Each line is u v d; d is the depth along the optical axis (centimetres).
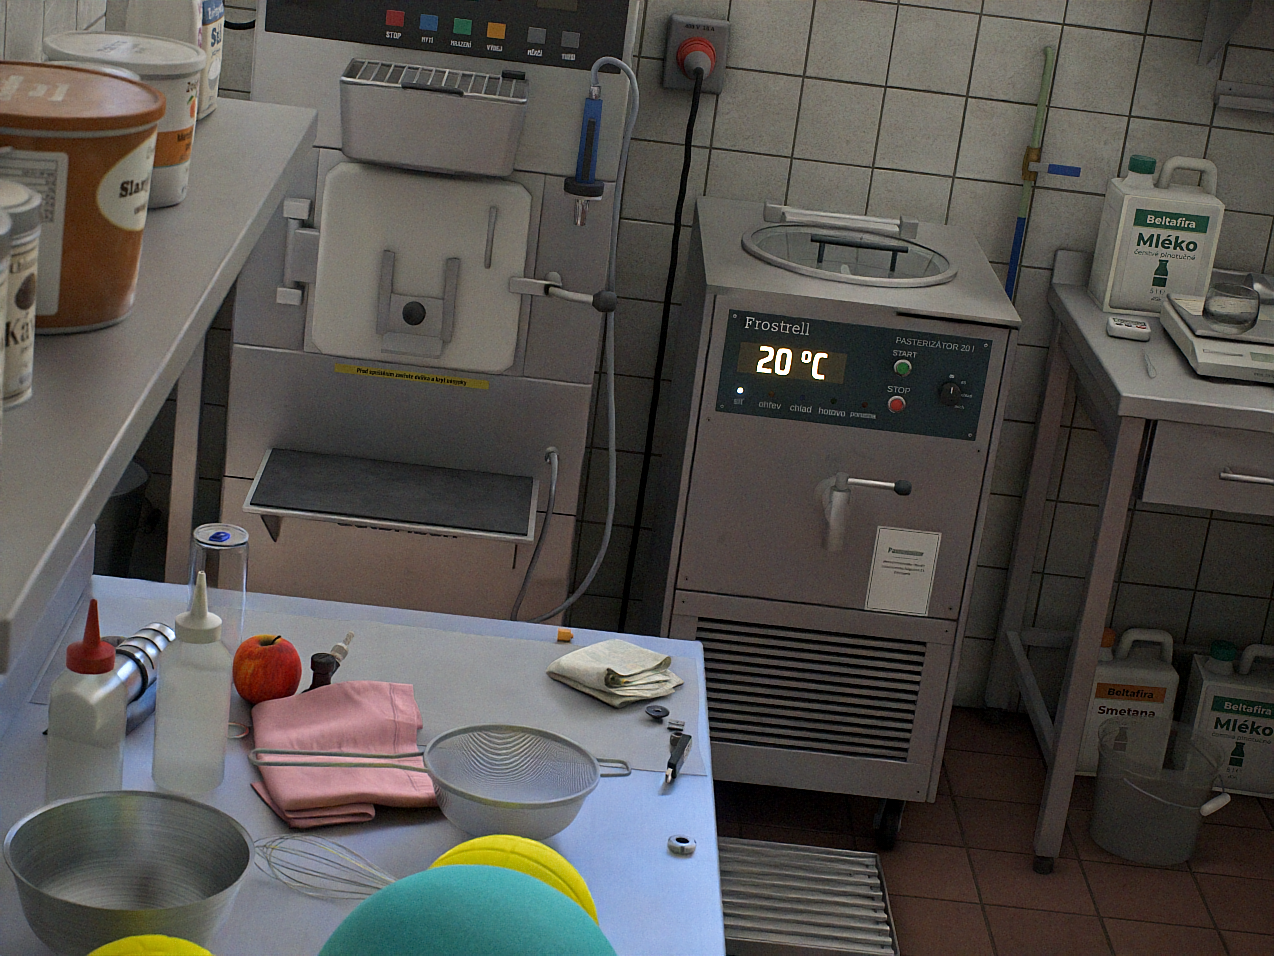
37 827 204.2
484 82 369.1
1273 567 481.1
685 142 428.4
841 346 391.7
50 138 159.1
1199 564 480.9
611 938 214.4
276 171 217.1
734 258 406.4
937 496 400.4
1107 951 404.6
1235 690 461.1
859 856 419.0
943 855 429.6
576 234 377.5
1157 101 450.9
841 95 450.2
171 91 196.4
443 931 168.2
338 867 220.3
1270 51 448.1
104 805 208.6
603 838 231.6
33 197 148.6
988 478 399.4
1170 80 449.7
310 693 246.3
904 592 405.8
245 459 389.2
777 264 404.0
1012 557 475.2
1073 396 469.4
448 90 349.1
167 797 209.6
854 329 390.8
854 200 456.7
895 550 403.4
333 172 369.2
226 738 241.6
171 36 211.9
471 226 371.7
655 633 418.9
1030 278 461.7
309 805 227.3
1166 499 404.5
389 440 388.3
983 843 435.8
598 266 379.2
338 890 212.7
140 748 237.3
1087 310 443.6
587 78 369.7
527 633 275.0
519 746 247.7
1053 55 444.6
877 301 391.4
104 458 144.3
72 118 158.9
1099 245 449.2
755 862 414.0
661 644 276.7
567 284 380.1
